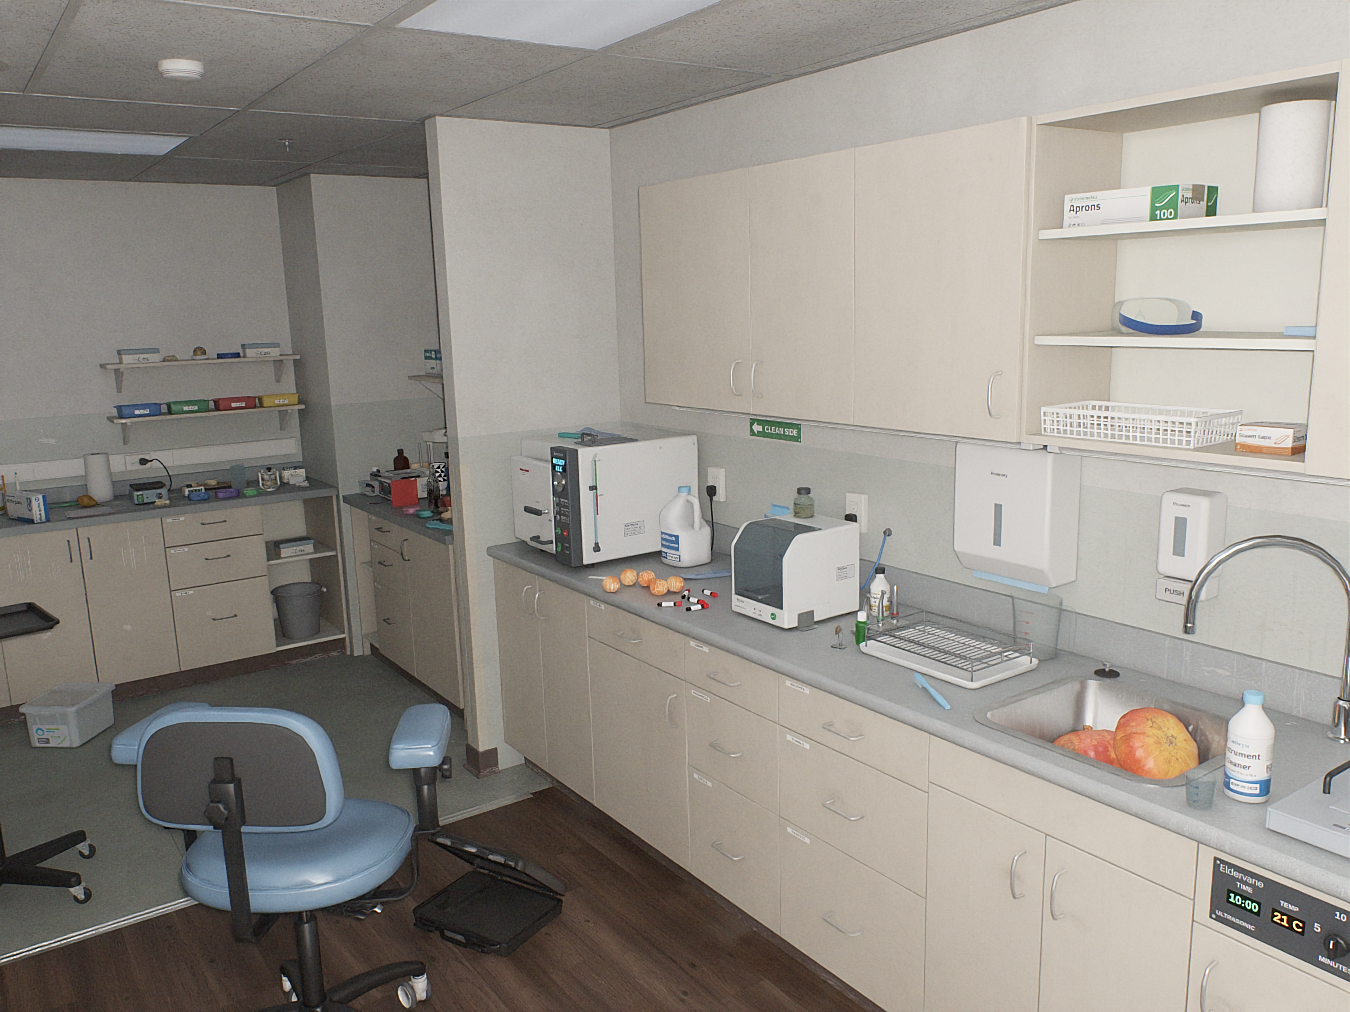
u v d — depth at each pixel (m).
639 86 3.294
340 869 2.286
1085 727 2.389
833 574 2.966
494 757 4.171
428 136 3.751
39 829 3.828
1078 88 2.470
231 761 2.133
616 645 3.372
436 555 4.563
